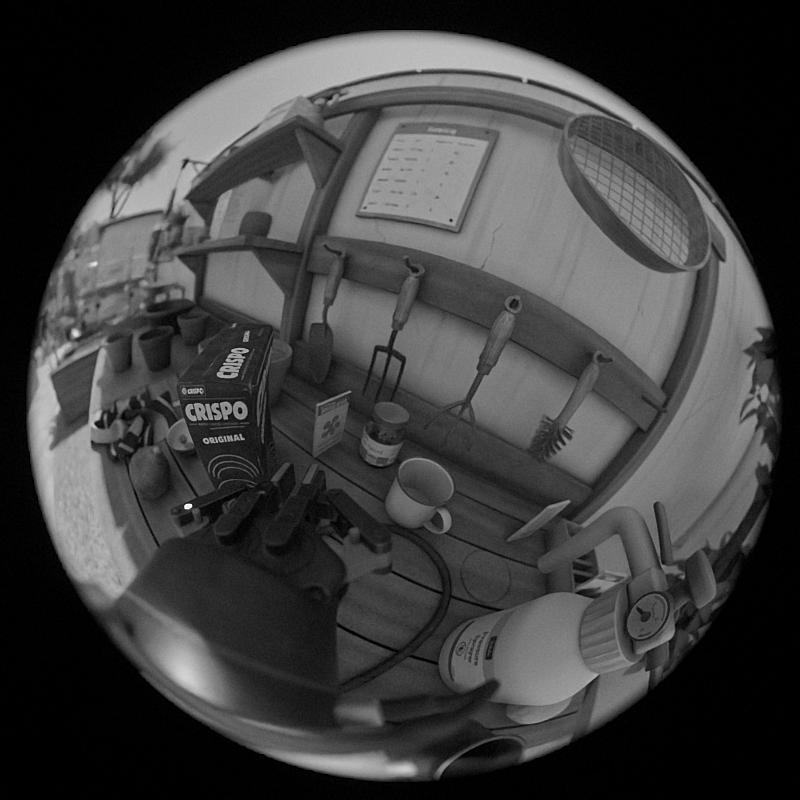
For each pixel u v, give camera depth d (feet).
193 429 0.366
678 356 0.586
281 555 0.208
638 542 0.238
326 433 1.129
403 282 1.124
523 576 0.811
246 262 1.650
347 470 1.148
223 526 0.202
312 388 1.707
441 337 1.294
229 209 0.956
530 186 0.675
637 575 0.179
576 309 0.904
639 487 1.008
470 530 1.033
